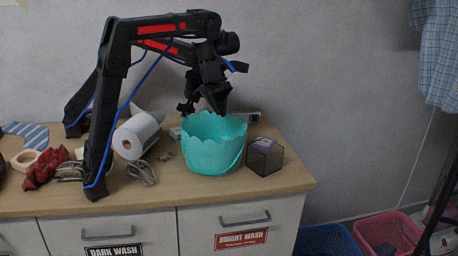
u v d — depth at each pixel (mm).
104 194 850
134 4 1104
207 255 1022
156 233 932
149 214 893
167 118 1277
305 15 1261
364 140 1632
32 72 1122
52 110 1206
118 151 1017
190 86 1050
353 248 1551
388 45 1407
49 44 1093
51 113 1210
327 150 1602
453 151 1591
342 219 1880
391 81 1502
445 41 1142
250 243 1038
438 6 1153
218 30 834
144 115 1045
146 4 1114
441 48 1164
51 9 1041
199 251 1005
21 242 845
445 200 858
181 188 909
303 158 1589
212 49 858
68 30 1089
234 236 1006
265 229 1022
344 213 1862
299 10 1246
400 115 1616
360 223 1700
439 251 1623
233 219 971
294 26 1272
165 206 871
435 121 1704
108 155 816
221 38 847
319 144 1573
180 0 1134
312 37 1310
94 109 774
